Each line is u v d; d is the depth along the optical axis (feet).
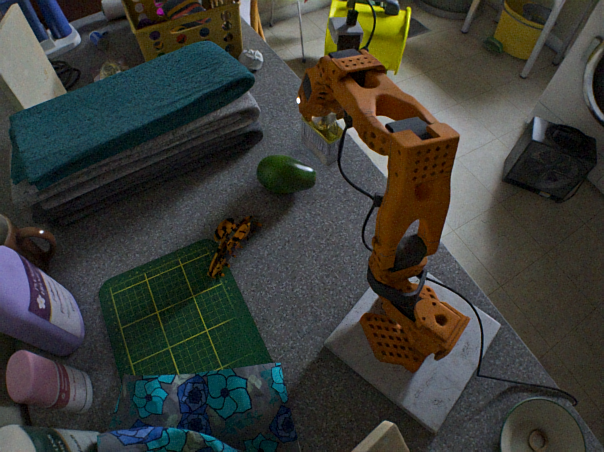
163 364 1.398
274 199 1.816
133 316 1.496
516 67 7.221
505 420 1.228
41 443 0.854
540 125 4.949
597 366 4.150
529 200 5.462
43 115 1.579
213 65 1.728
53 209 1.623
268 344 1.455
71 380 1.216
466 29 7.716
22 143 1.474
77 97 1.634
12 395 0.969
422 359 1.325
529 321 4.482
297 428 1.295
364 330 1.418
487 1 8.564
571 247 5.035
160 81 1.686
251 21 5.196
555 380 4.089
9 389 0.977
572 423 1.219
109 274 1.603
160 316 1.498
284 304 1.542
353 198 1.821
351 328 1.445
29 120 1.559
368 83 1.185
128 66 2.343
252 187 1.853
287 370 1.403
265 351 1.431
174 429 1.141
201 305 1.525
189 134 1.733
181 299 1.538
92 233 1.711
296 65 7.089
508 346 1.442
